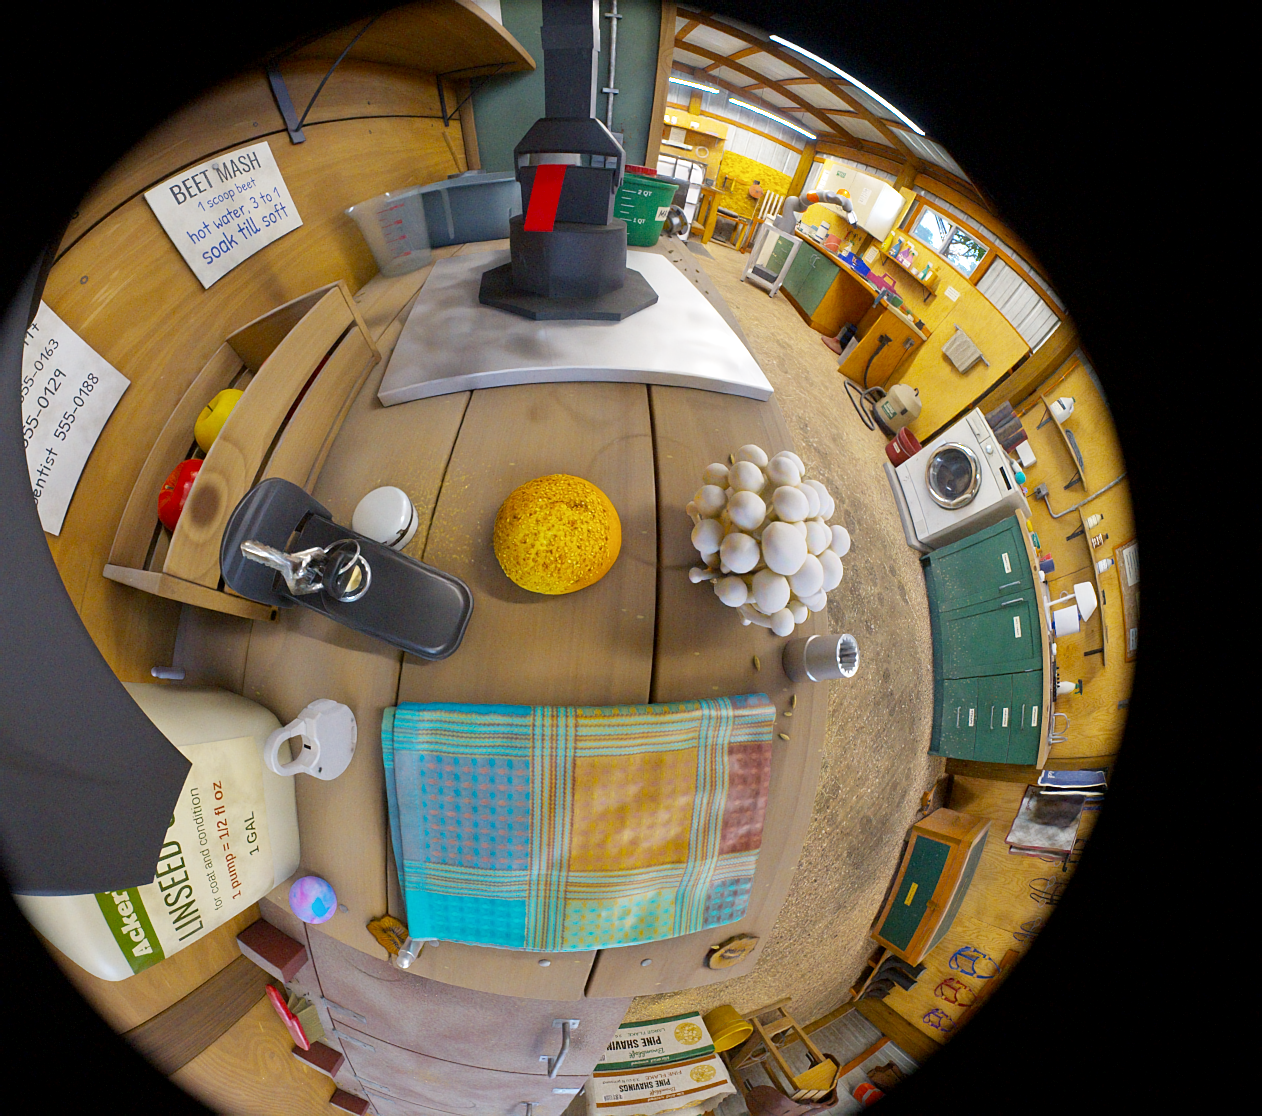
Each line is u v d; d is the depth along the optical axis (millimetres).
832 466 1225
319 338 153
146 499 126
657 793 136
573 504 151
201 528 106
